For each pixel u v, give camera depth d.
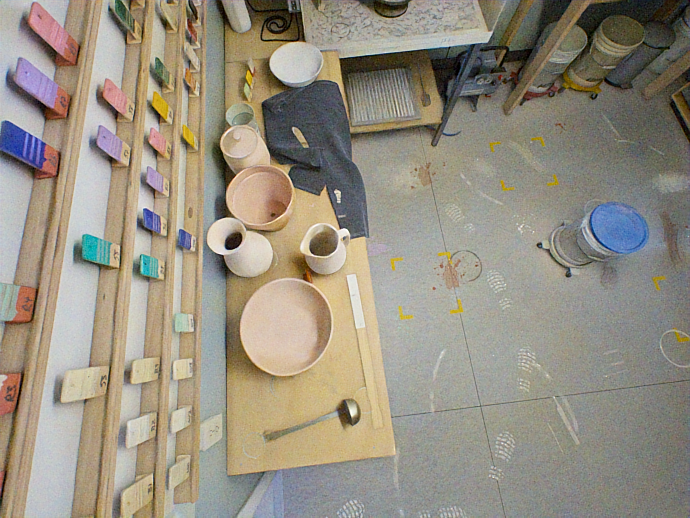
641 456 1.741
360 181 1.240
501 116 2.416
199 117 0.953
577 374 1.870
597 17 2.278
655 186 2.218
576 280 2.034
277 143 1.272
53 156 0.434
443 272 2.068
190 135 0.885
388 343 1.944
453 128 2.393
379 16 1.531
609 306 1.982
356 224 1.187
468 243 2.123
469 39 1.482
